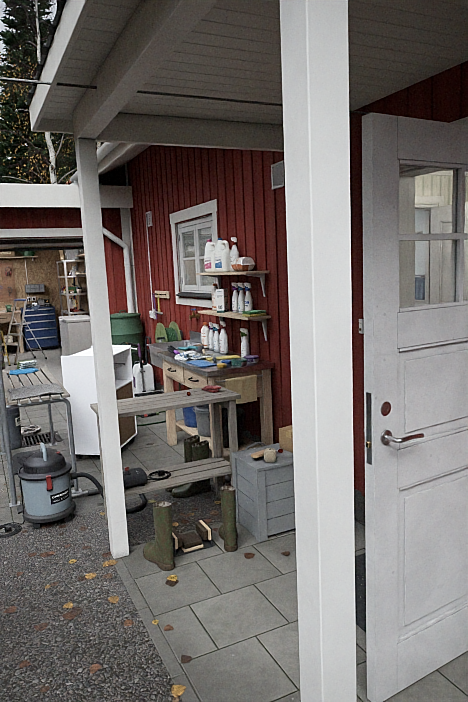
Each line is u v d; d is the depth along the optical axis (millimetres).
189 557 3098
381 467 1864
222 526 3342
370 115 1676
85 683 2181
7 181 20892
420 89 2616
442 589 2126
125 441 5013
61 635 2478
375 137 1687
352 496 1109
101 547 3257
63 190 6742
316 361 1030
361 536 3241
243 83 2500
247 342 4352
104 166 5833
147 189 6524
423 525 2024
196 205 5217
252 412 4627
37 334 11963
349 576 1131
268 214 4041
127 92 2097
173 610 2629
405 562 1997
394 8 1830
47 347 12135
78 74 2289
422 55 2260
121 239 7374
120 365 5090
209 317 5249
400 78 2535
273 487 3232
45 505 3505
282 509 3279
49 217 6963
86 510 3778
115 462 3049
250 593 2729
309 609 1149
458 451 2068
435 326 1924
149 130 2929
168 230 6012
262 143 3222
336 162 996
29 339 11872
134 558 3117
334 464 1079
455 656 2206
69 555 3181
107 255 7334
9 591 2841
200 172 5050
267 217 4059
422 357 1928
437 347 1963
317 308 1017
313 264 1002
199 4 1426
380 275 1763
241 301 4424
